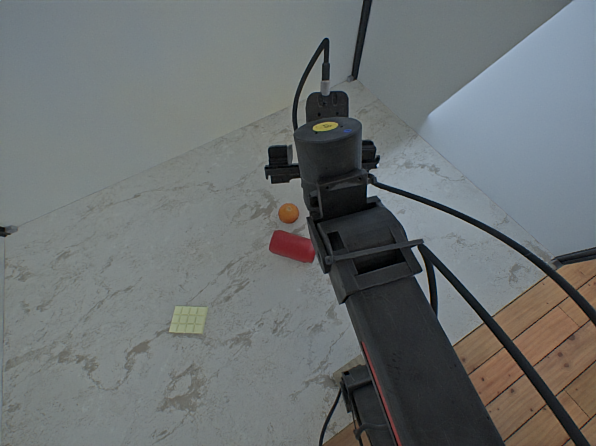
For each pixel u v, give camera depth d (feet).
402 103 2.514
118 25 1.541
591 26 1.199
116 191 2.418
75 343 1.811
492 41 1.579
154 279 1.995
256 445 1.493
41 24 1.378
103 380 1.694
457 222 2.070
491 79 1.689
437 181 2.263
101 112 1.884
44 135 1.814
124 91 1.849
